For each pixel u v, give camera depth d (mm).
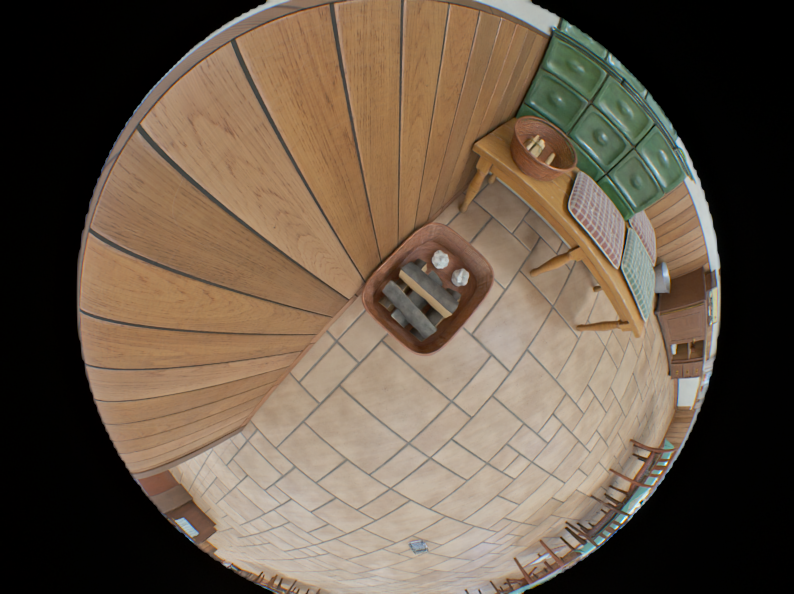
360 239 543
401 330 917
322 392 872
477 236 1002
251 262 276
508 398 871
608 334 919
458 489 781
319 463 804
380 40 117
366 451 825
